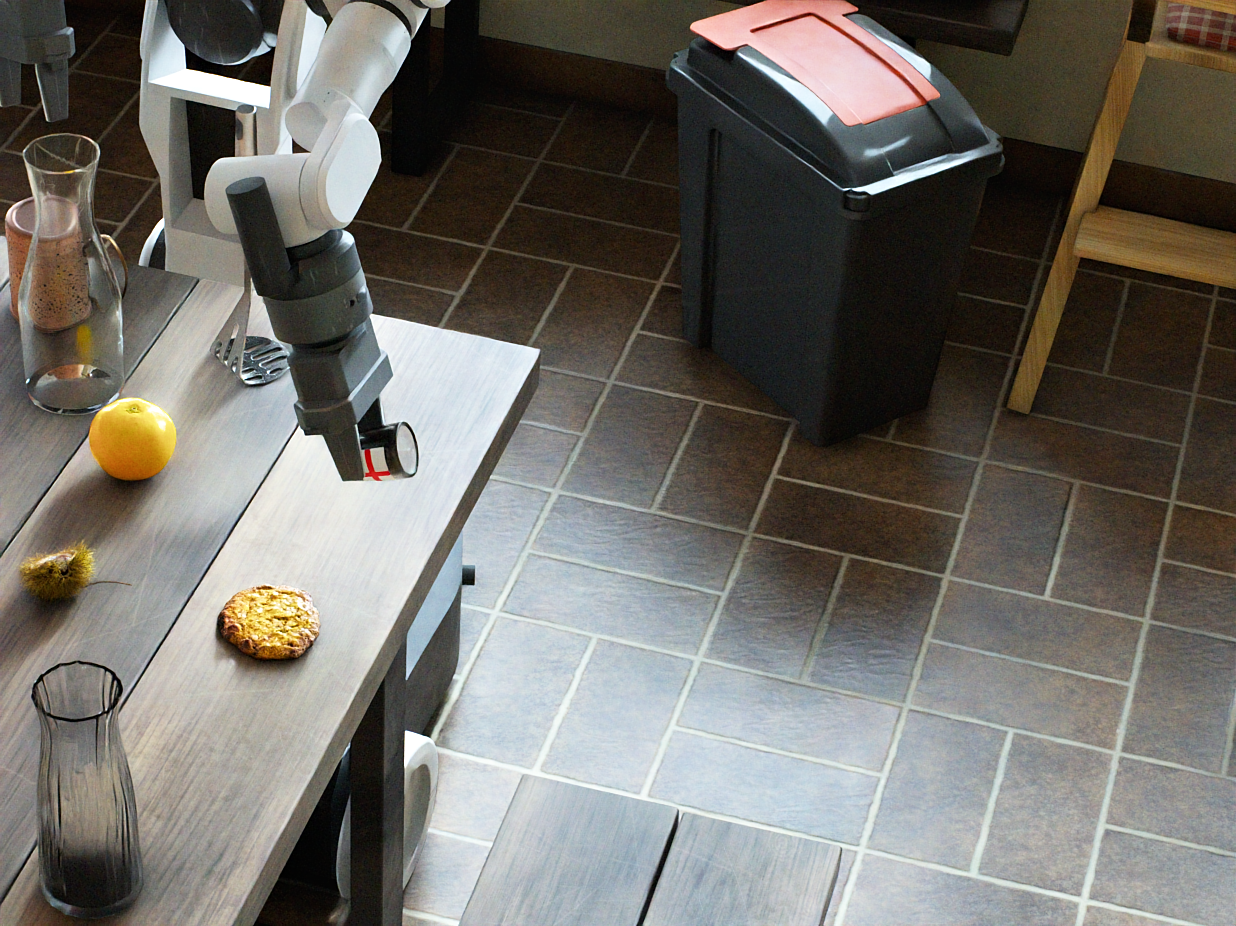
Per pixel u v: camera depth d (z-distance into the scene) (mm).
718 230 4118
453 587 3531
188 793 2380
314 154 2445
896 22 4177
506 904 2733
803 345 4045
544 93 4804
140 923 2261
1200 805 3556
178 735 2433
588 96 4785
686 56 4032
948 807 3528
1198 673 3752
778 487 4007
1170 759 3619
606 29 4717
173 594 2576
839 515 3967
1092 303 4417
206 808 2367
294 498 2694
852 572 3872
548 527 3906
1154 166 4594
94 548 2619
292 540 2646
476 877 3385
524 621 3752
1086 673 3739
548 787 2862
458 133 4689
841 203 3791
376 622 2564
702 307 4206
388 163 4604
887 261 3906
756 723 3626
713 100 3952
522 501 3947
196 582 2592
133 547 2623
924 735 3627
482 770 3528
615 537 3899
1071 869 3455
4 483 2684
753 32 3985
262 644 2515
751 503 3975
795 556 3891
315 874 3372
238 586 2590
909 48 3966
